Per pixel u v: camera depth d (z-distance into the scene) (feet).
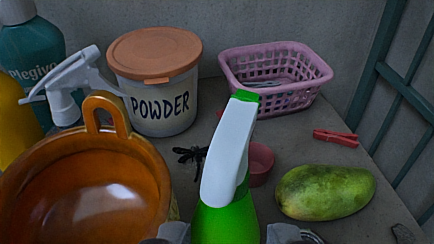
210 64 1.880
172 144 1.474
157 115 1.383
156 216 0.675
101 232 0.955
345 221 1.171
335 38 1.971
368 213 1.194
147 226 0.958
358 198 1.091
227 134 0.689
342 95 2.387
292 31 1.855
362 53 2.125
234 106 0.760
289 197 1.067
